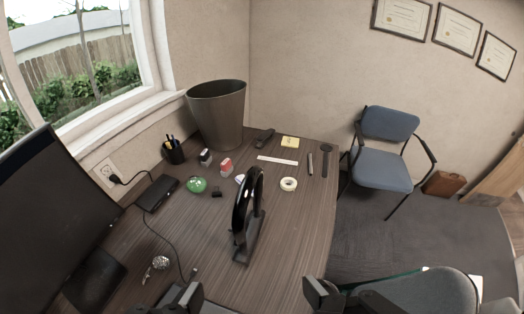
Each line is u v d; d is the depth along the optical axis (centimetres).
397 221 111.1
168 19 47.3
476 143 87.9
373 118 109.5
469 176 107.3
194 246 41.2
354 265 86.9
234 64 104.9
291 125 150.6
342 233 108.6
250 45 114.0
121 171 51.2
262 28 102.5
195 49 67.8
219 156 73.2
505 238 57.8
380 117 106.6
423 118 101.6
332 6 77.9
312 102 129.8
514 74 39.1
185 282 32.2
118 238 39.3
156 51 56.1
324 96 123.1
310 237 44.4
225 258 39.0
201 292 9.5
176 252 38.8
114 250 35.7
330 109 128.3
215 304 26.9
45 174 17.9
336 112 128.1
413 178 138.6
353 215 120.7
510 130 61.6
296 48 105.8
